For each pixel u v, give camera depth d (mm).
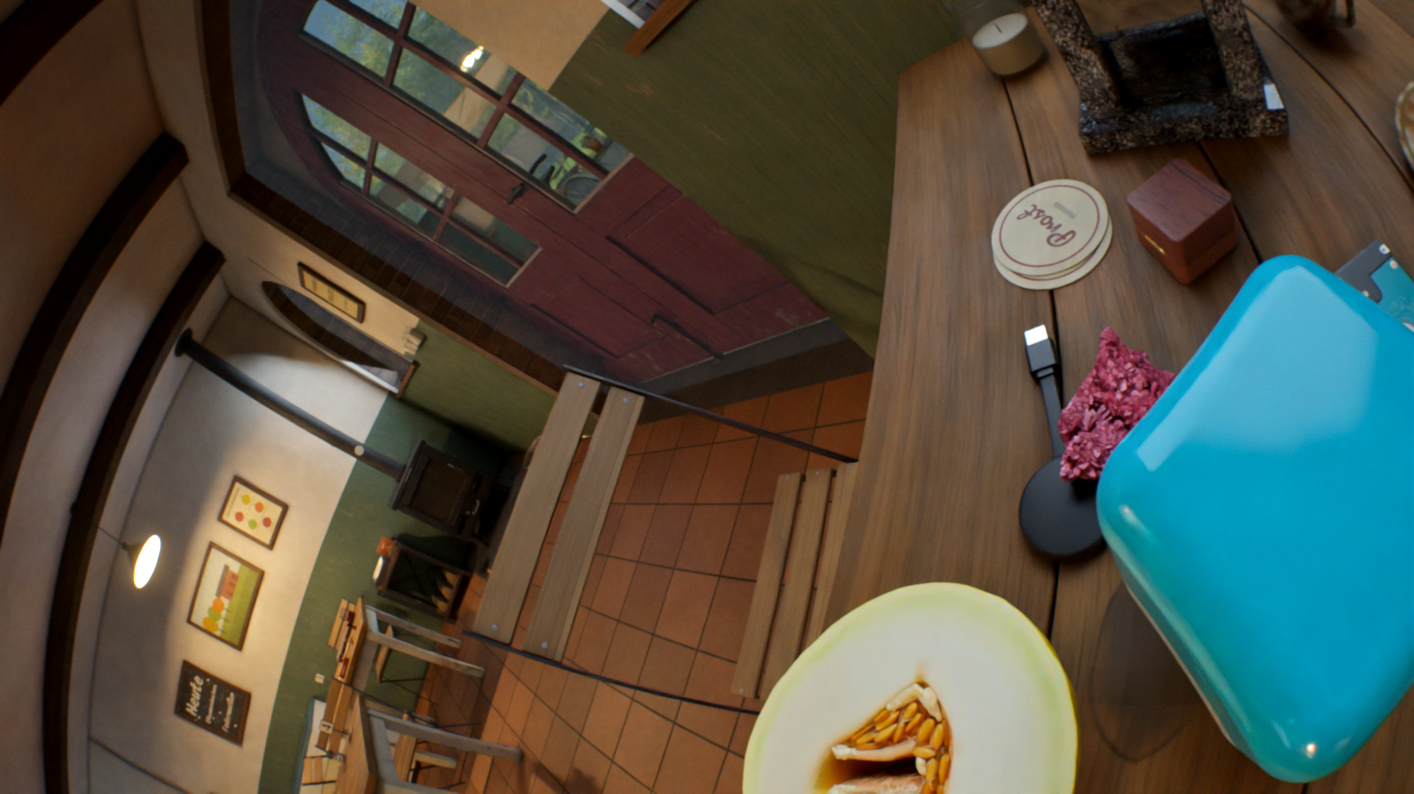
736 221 1081
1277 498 53
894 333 396
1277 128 156
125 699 1517
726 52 716
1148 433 84
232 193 1498
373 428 3393
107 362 1359
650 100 844
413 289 2060
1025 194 340
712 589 1502
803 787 175
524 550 618
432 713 2806
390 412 3499
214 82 941
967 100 458
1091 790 139
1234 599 54
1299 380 55
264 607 2571
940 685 161
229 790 1867
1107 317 251
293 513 2878
